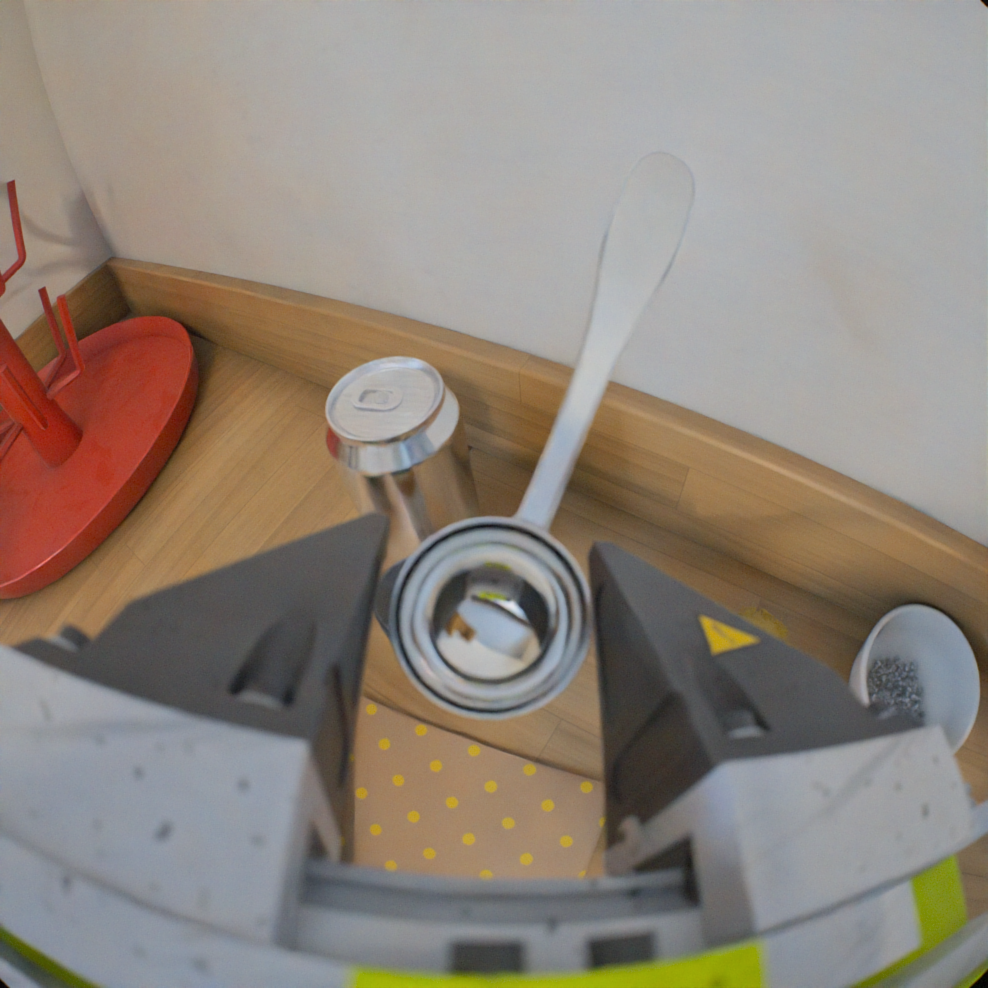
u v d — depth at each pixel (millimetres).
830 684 64
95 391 492
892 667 235
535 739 257
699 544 317
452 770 247
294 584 73
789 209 161
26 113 325
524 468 366
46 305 389
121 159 371
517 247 253
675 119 160
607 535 328
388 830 229
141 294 540
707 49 129
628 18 134
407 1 163
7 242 402
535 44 160
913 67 86
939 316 147
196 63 237
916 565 215
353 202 285
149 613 58
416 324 331
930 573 211
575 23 145
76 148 398
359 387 241
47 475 417
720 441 250
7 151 333
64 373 534
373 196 273
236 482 386
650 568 99
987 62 61
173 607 61
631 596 87
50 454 409
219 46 219
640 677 74
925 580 217
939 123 95
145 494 390
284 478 383
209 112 273
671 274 217
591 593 106
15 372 342
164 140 319
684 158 171
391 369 247
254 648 58
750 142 150
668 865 53
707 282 209
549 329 284
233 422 430
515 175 219
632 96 161
